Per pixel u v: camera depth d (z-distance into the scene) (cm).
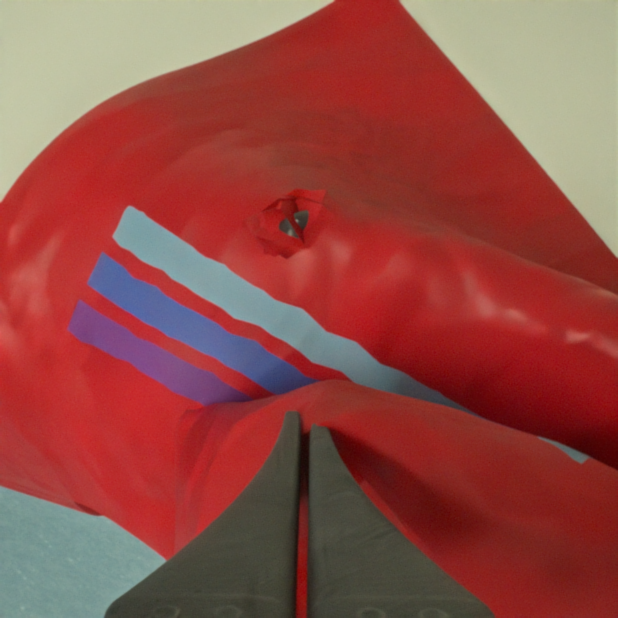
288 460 23.4
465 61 42.2
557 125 41.1
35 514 124.4
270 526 20.5
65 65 42.8
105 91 42.4
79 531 123.6
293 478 22.7
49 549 123.1
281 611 18.0
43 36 43.3
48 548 123.1
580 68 41.8
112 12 43.6
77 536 123.4
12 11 43.8
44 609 120.9
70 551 122.9
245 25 43.1
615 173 40.3
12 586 121.9
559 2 42.9
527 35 42.4
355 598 18.1
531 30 42.5
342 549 19.7
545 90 41.6
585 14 42.6
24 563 122.7
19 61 43.0
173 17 43.4
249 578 18.7
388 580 18.7
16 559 122.8
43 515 124.4
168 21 43.3
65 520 124.1
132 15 43.5
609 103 41.3
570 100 41.4
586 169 40.4
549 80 41.7
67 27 43.4
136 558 122.3
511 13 42.8
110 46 43.0
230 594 18.2
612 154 40.6
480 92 41.7
